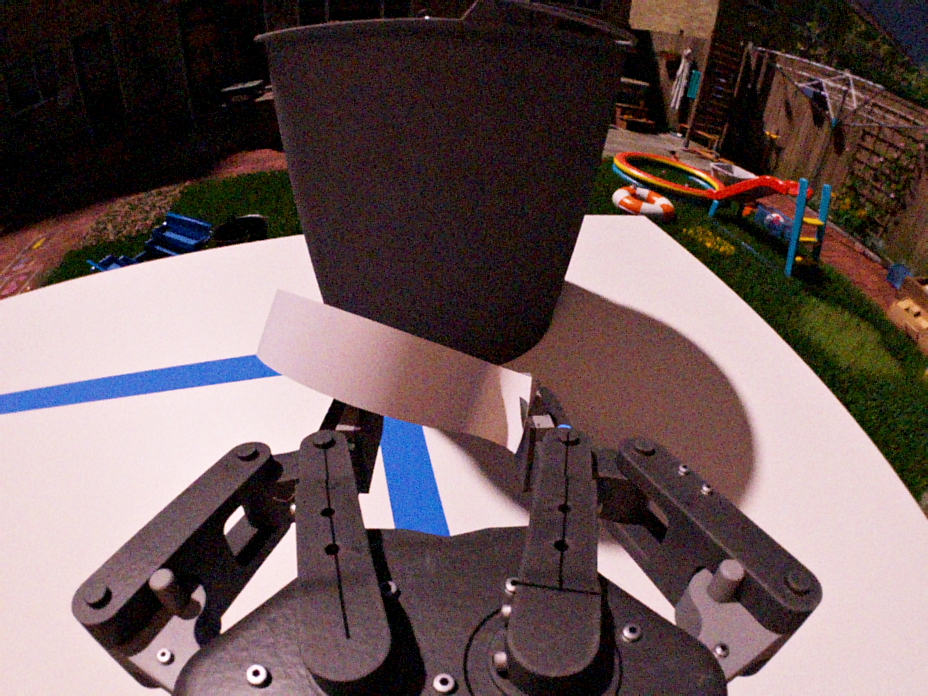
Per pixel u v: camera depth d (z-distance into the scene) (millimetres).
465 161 218
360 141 214
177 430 295
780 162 4370
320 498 71
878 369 1709
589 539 62
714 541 64
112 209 2682
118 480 253
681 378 366
